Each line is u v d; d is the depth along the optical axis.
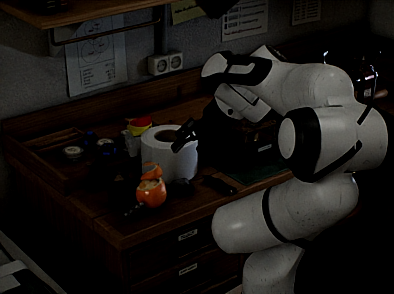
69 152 2.251
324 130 1.298
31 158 2.186
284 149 1.322
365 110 1.345
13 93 2.302
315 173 1.324
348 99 1.383
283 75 1.478
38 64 2.320
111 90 2.516
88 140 2.321
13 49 2.253
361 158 1.326
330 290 3.074
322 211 1.360
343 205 1.354
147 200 1.978
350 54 3.077
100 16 2.084
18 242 2.496
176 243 2.062
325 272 3.069
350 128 1.310
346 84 1.384
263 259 1.663
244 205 1.559
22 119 2.320
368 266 2.870
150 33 2.534
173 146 1.889
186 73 2.651
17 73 2.288
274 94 1.487
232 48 2.777
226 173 2.191
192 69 2.670
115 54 2.475
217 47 2.732
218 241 1.581
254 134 2.217
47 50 2.323
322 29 3.034
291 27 2.925
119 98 2.514
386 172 2.679
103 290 2.091
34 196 2.294
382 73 2.892
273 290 1.644
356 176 2.796
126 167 2.206
